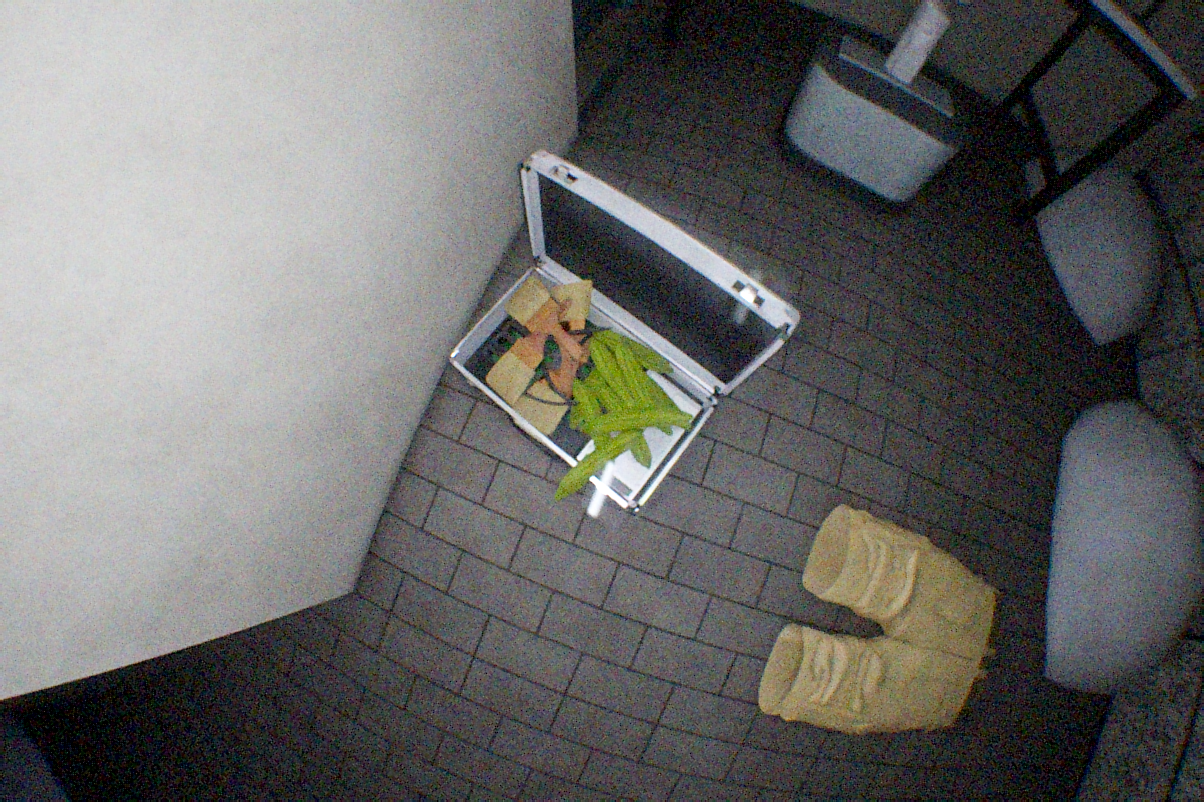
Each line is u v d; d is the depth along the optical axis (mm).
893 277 893
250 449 377
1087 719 574
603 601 716
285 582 490
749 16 1198
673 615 710
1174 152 611
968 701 561
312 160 320
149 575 256
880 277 891
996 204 994
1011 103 1020
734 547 741
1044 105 1014
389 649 681
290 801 565
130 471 228
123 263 181
